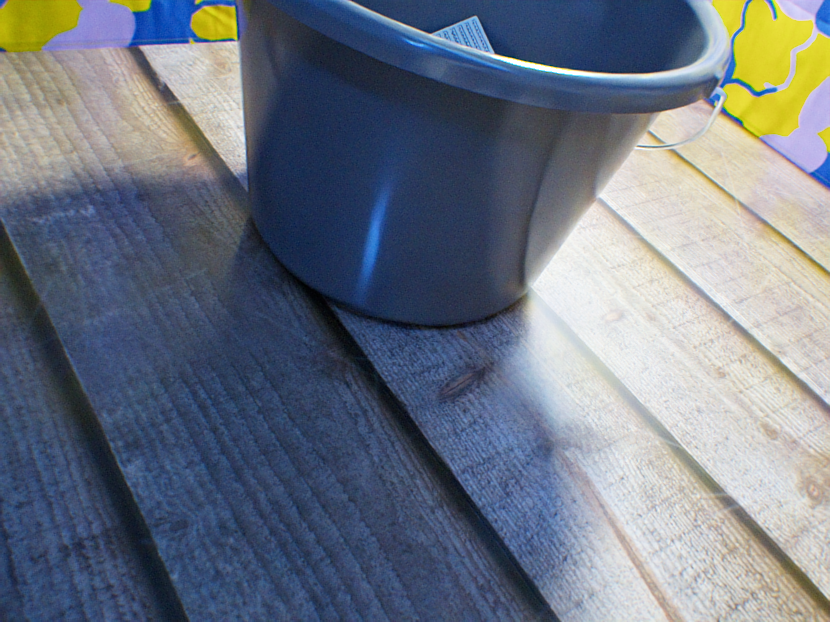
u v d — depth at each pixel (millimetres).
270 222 556
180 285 557
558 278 683
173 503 436
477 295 554
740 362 664
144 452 454
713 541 517
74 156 630
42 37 721
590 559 481
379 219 490
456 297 548
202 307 548
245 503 447
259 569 421
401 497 478
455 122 426
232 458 466
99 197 602
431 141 437
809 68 952
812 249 841
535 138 438
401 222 487
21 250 542
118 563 404
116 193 611
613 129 458
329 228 512
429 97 416
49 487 423
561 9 652
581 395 584
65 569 394
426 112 423
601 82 400
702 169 911
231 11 812
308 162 484
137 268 558
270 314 560
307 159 483
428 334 588
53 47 732
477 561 460
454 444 518
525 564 467
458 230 491
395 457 498
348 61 417
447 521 474
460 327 603
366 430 508
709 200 860
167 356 509
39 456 435
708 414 606
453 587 443
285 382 519
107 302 528
